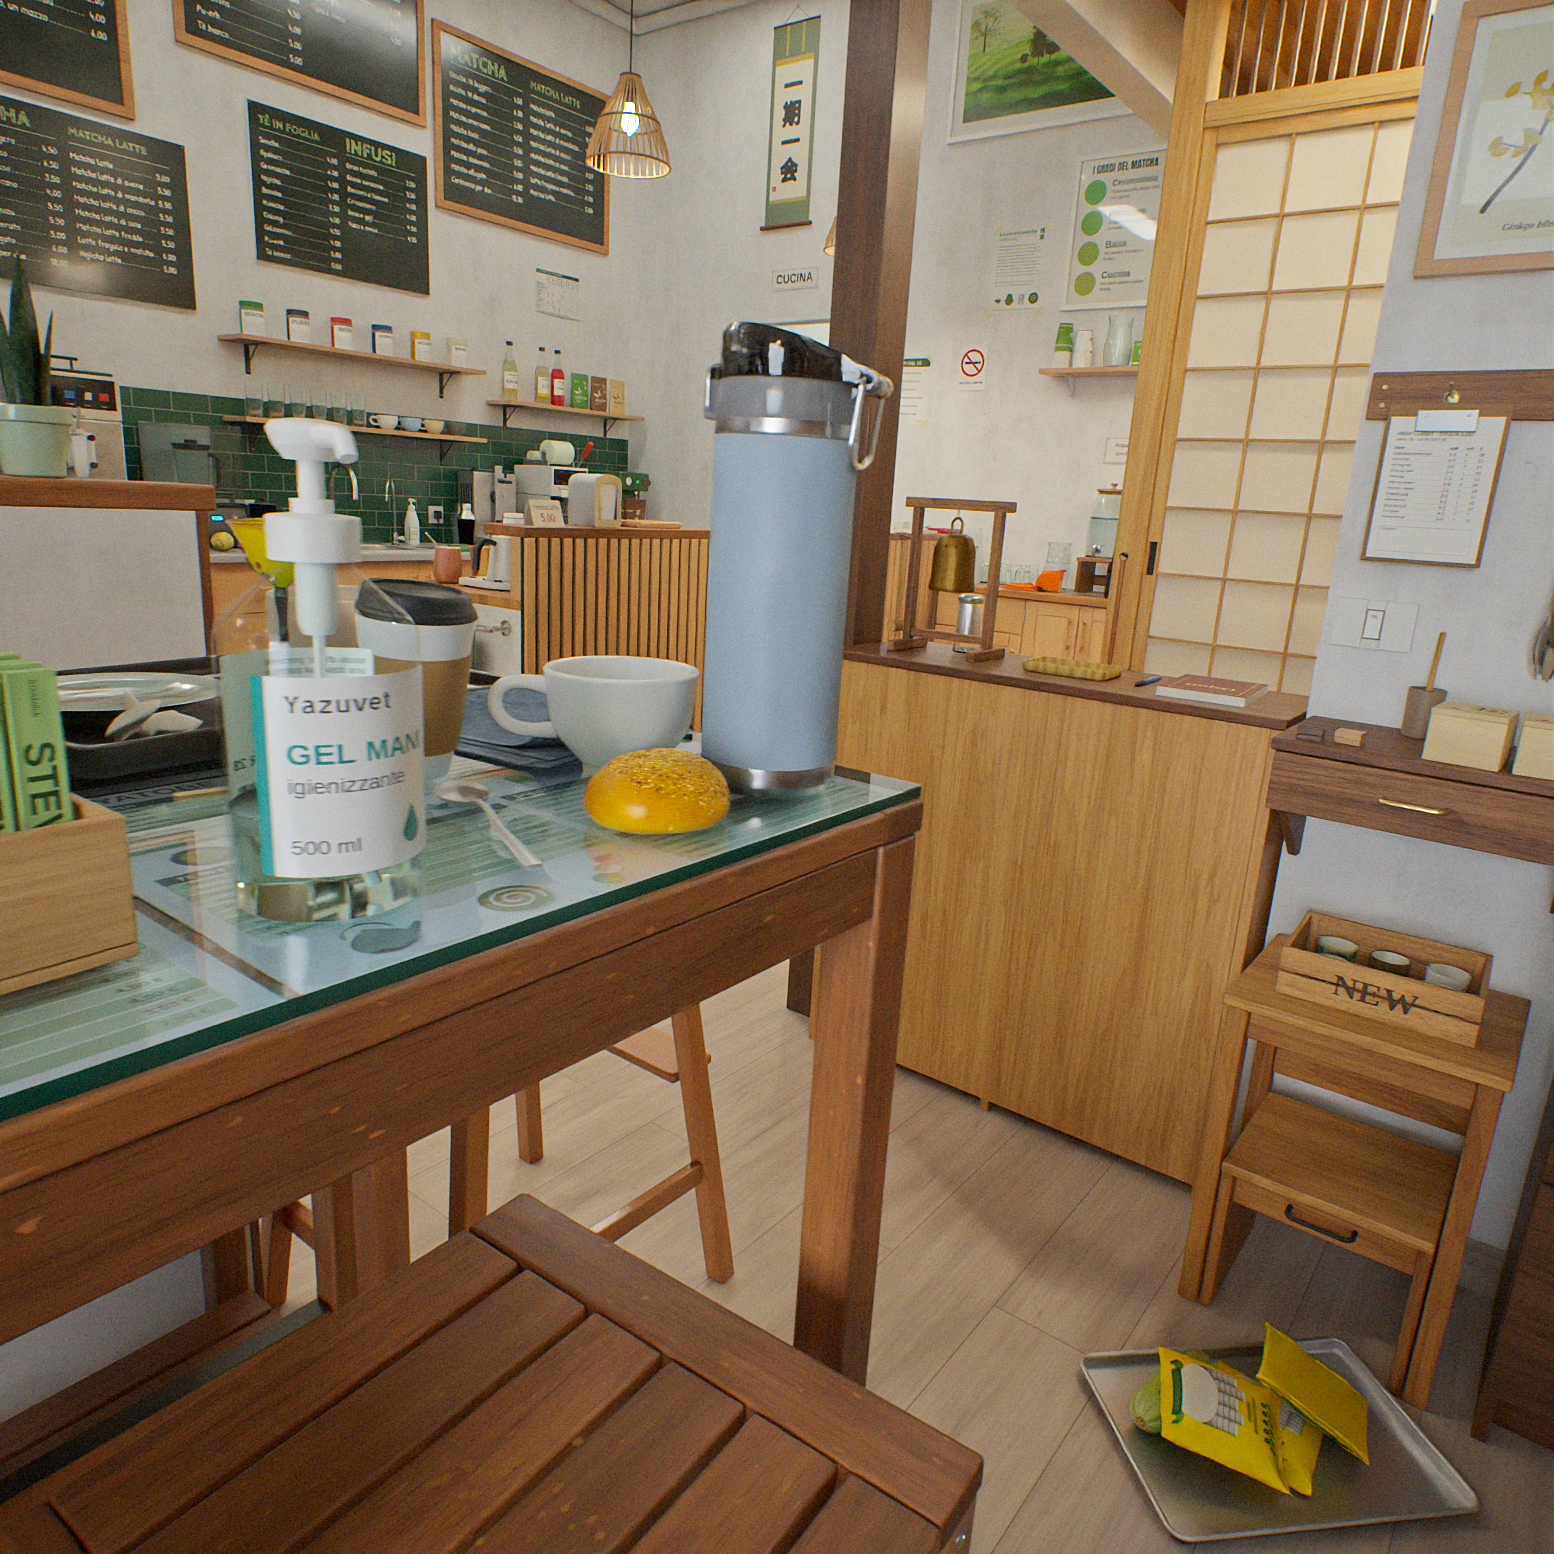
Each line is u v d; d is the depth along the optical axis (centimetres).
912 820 66.4
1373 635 173.4
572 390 581.9
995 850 213.7
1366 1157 169.9
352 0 459.0
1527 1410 150.9
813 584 58.2
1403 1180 164.4
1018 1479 140.6
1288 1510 138.4
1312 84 251.3
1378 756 152.5
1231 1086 164.6
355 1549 50.6
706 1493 54.5
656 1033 174.4
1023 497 489.9
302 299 468.6
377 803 40.6
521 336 560.8
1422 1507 139.9
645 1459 56.2
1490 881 170.1
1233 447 277.3
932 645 242.9
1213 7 261.1
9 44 371.6
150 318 423.7
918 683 218.2
